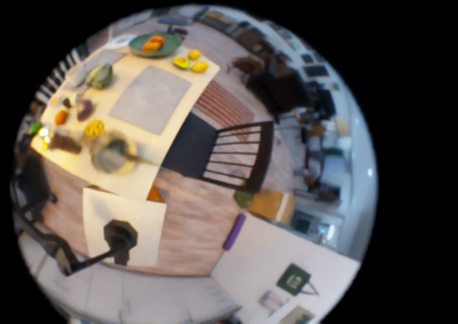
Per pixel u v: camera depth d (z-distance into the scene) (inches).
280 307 18.73
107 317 10.69
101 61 5.61
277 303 21.82
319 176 107.42
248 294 37.76
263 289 33.55
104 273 29.91
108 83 8.69
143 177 14.22
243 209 65.97
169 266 51.97
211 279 59.23
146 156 13.90
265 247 45.77
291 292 20.71
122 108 10.90
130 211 20.67
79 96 6.56
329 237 74.84
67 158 8.77
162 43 7.85
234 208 62.35
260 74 37.37
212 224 57.77
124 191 13.44
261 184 16.01
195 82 14.14
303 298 13.75
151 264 24.31
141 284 36.35
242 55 46.87
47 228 19.85
